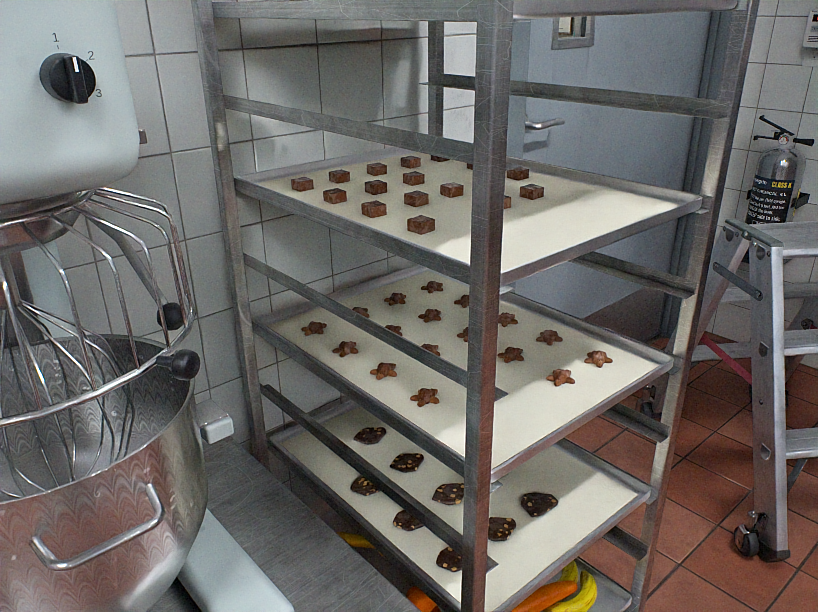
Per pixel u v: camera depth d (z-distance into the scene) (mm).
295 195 1090
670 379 1137
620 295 2476
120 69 524
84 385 830
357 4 768
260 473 1105
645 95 1025
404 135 770
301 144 1278
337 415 1484
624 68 2045
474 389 763
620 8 722
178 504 670
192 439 693
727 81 929
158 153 1102
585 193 1074
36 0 466
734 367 1814
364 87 1334
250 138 1203
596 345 1183
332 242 1401
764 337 1626
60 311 830
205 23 1030
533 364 1125
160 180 1118
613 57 1990
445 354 1162
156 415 839
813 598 1584
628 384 1063
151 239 1139
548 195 1067
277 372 1411
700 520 1824
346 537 1476
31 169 499
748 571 1661
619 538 1325
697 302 1064
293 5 865
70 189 533
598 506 1205
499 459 895
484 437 788
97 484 579
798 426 2214
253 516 1013
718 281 1807
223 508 1030
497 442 929
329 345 1199
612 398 1001
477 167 660
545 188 1106
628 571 1667
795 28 2273
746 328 2708
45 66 472
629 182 1080
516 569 1075
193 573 839
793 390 2414
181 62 1081
